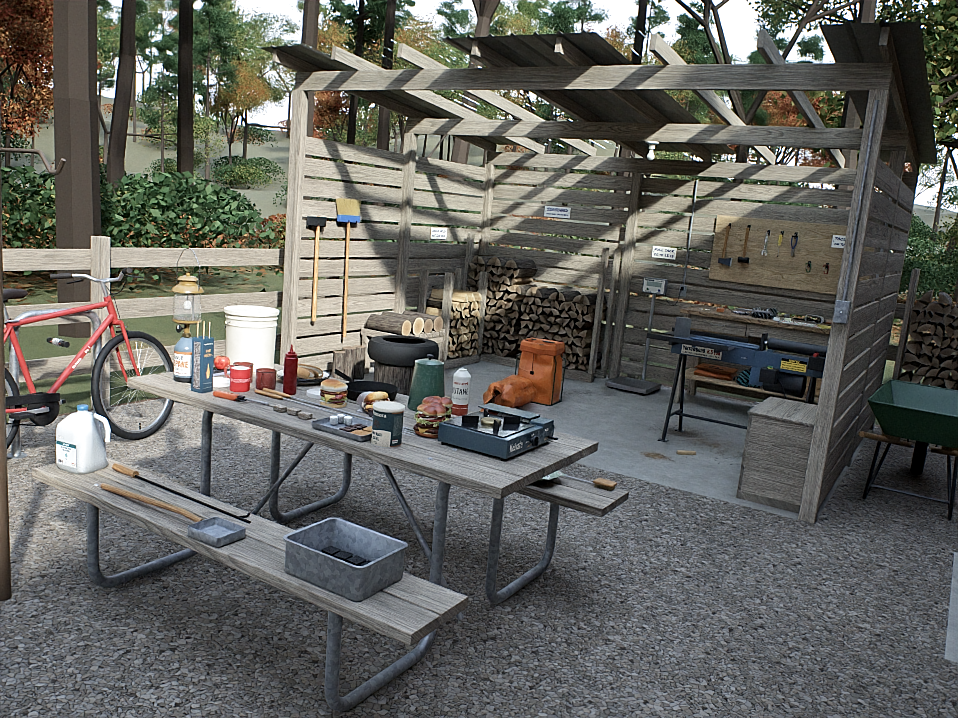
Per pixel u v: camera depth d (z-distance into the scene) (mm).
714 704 2680
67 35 7395
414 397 3214
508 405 6316
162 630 2830
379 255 7418
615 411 6784
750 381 5747
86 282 7918
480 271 8284
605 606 3312
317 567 2325
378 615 2202
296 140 6234
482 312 8326
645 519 4342
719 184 7464
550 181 8381
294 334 6564
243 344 3618
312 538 2499
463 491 4529
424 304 7930
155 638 2775
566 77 5011
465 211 16309
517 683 2708
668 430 6300
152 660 2644
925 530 4537
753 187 7305
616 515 4364
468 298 8080
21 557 3265
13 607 2881
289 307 6473
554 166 8290
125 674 2553
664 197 7756
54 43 7445
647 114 6044
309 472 4612
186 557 3351
